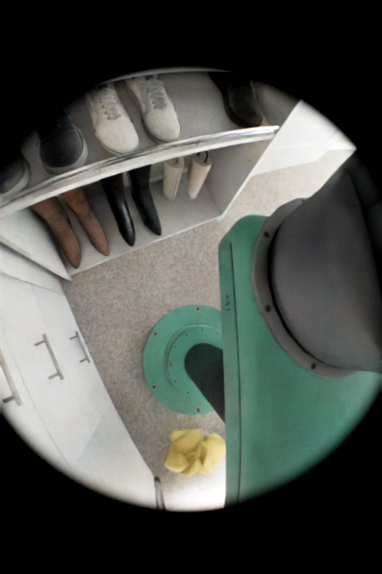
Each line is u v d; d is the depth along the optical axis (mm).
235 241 185
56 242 890
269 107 527
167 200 1030
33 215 720
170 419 912
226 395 199
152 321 982
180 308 972
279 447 141
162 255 1054
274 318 158
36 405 370
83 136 427
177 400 891
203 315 986
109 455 550
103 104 372
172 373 821
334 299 104
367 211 103
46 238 784
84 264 897
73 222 922
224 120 523
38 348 485
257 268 163
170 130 432
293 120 828
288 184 1313
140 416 891
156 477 834
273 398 147
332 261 103
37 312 562
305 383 154
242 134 516
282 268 143
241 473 152
